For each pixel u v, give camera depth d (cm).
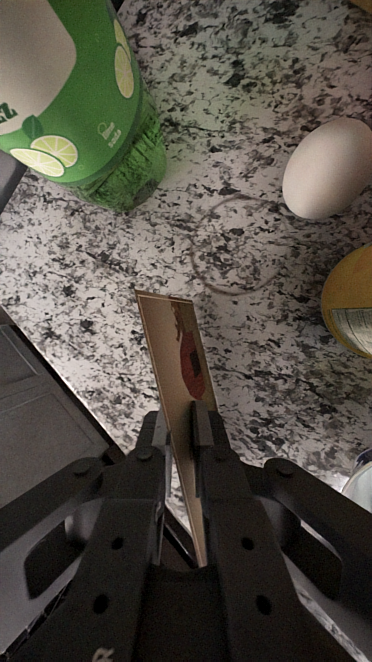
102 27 9.2
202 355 17.3
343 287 12.1
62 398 119.6
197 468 8.6
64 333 21.9
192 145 17.6
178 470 9.2
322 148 10.6
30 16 7.3
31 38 7.6
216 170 17.2
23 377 114.0
